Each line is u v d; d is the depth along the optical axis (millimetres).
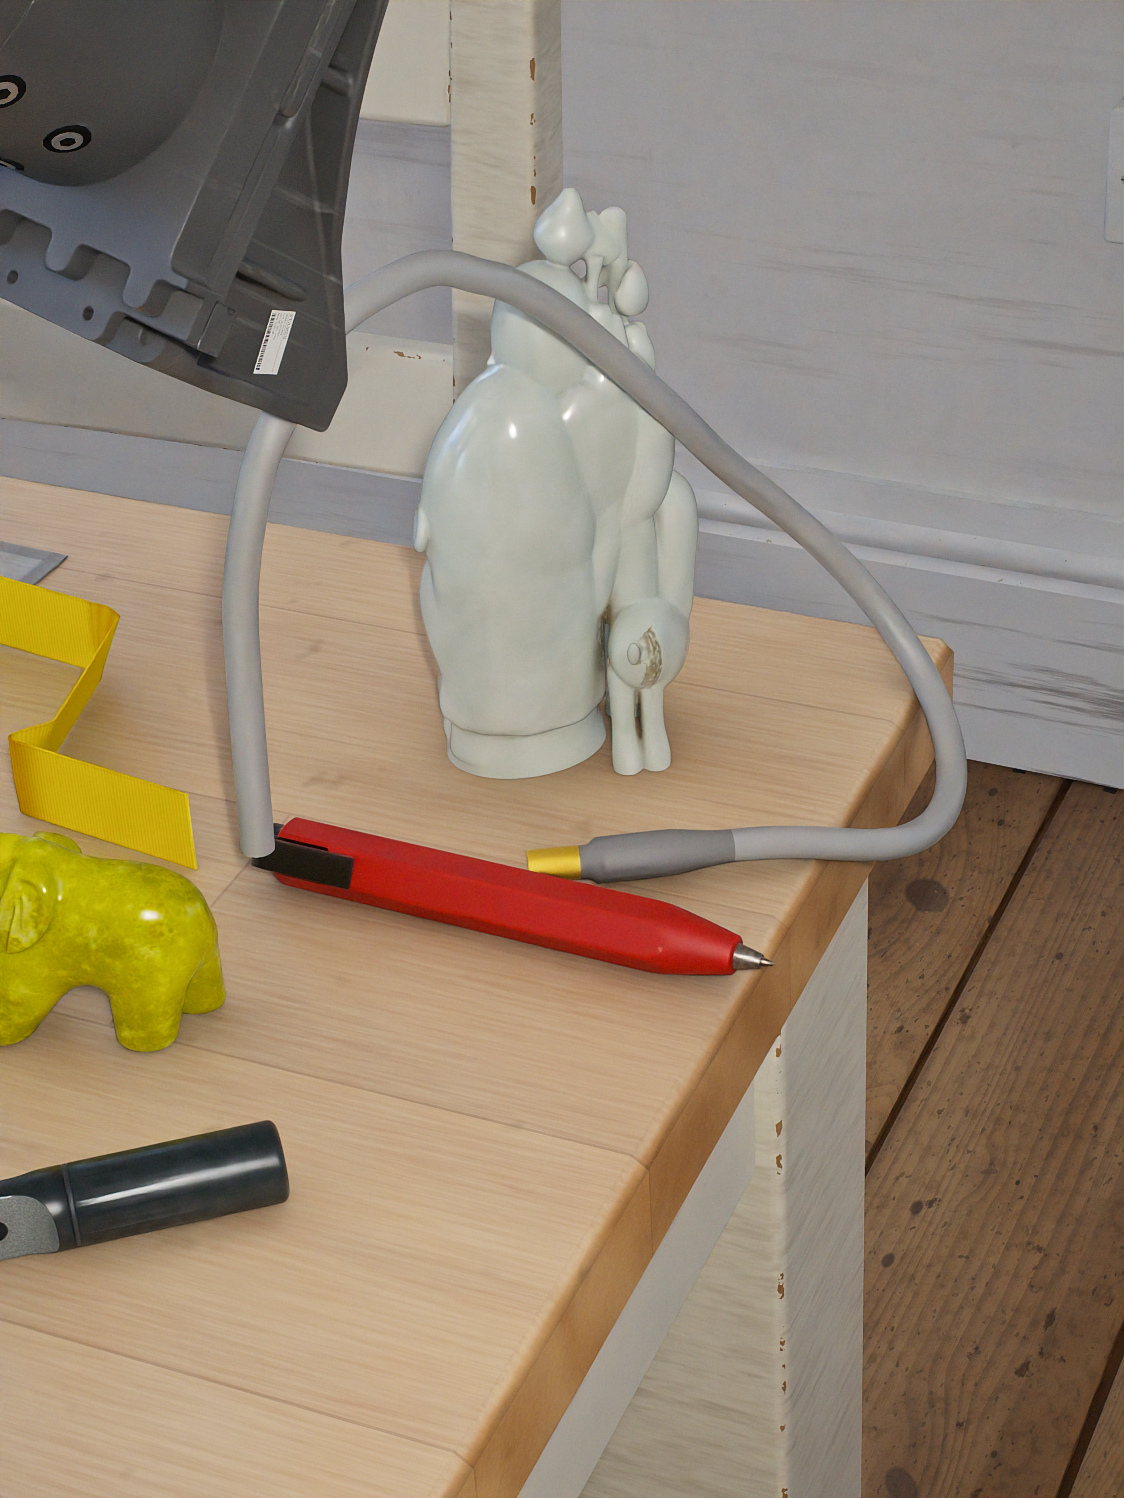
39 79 484
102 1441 547
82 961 630
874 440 1983
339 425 1036
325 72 542
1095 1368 1574
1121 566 1935
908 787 753
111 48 490
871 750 729
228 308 517
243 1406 553
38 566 825
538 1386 567
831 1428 877
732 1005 649
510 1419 555
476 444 678
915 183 1871
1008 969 1865
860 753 728
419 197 2031
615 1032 641
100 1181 584
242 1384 558
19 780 716
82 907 625
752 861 692
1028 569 1961
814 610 2049
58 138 500
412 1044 641
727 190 1929
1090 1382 1565
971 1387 1565
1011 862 1961
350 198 2055
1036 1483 1508
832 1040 796
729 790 717
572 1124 616
